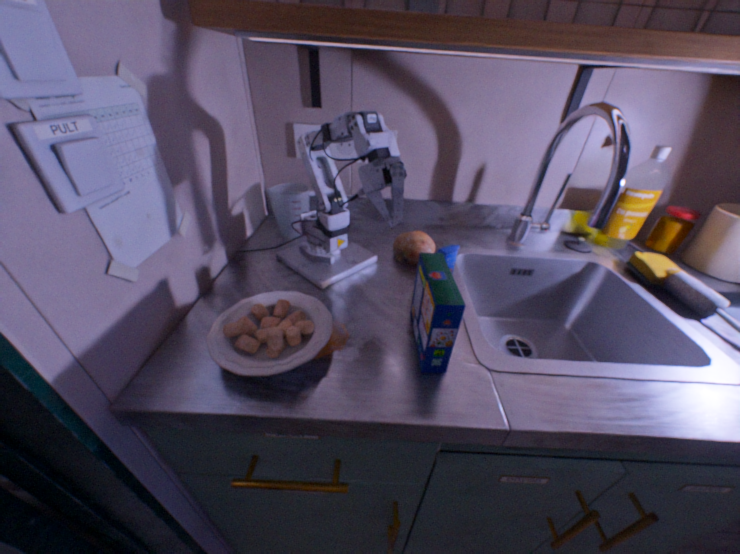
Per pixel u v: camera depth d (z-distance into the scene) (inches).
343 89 27.84
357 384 16.24
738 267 26.79
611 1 23.99
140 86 15.34
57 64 10.97
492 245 31.06
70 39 11.94
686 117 28.54
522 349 29.74
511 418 15.10
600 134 29.54
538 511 22.13
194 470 19.44
